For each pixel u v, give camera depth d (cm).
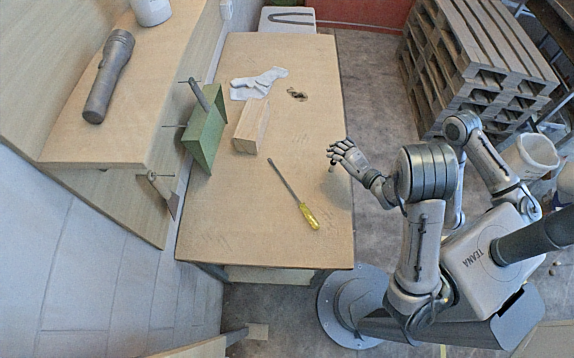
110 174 48.4
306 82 119.8
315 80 120.5
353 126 221.6
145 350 64.9
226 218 92.4
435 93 199.7
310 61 126.4
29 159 29.5
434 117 189.0
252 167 100.7
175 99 77.2
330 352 151.0
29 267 30.9
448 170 35.7
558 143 164.4
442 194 37.3
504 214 51.9
